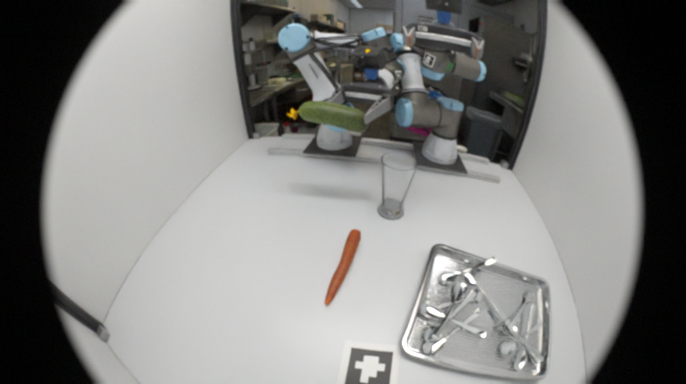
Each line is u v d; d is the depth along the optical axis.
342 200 0.556
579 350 0.173
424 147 0.681
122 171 0.319
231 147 0.773
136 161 0.360
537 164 0.525
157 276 0.361
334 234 0.472
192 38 0.393
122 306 0.279
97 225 0.253
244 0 1.034
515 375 0.191
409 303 0.348
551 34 0.263
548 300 0.279
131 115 0.304
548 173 0.463
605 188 0.211
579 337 0.196
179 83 0.429
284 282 0.382
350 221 0.501
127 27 0.161
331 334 0.311
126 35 0.174
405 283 0.379
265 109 1.312
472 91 2.217
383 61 0.381
